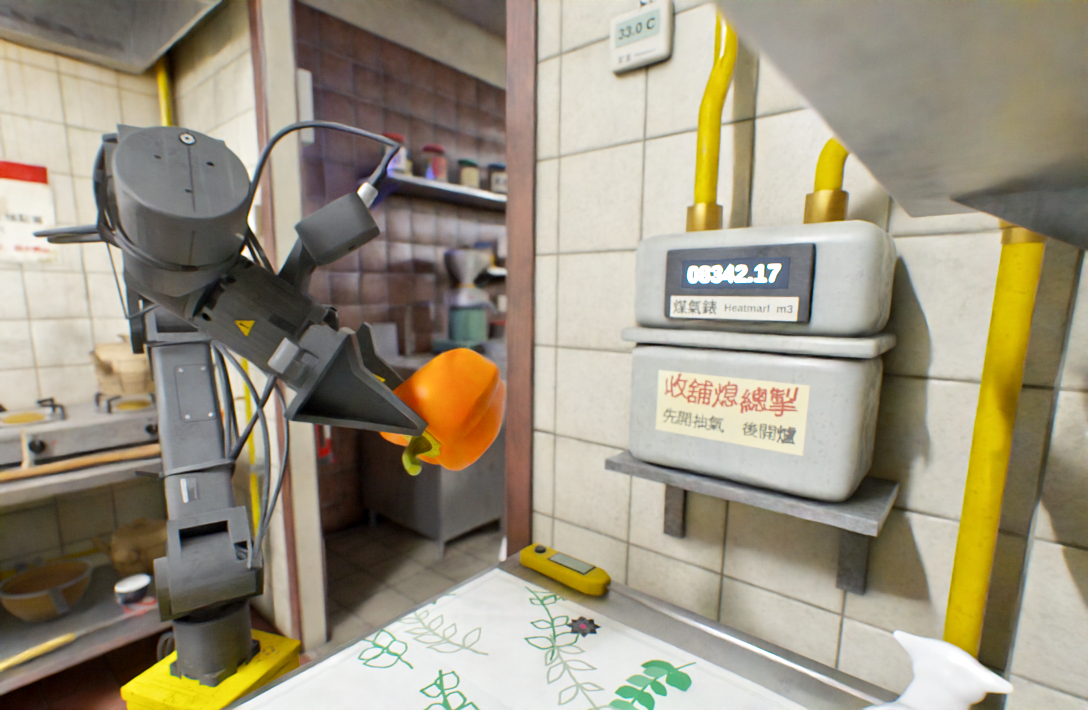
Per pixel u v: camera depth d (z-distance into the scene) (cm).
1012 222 28.0
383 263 261.8
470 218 301.2
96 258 177.7
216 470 48.5
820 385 50.8
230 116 161.6
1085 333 49.3
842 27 10.9
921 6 10.1
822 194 53.1
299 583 168.6
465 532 263.1
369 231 34.9
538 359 93.0
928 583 59.4
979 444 48.2
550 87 84.7
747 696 40.0
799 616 69.0
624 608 51.7
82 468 137.0
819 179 53.9
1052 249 50.0
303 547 168.1
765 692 40.5
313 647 174.6
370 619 191.1
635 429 64.9
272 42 144.6
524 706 39.0
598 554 89.4
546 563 57.2
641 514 83.0
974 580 49.3
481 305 271.8
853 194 59.8
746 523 72.2
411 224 271.8
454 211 291.8
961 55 12.1
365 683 41.2
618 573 87.1
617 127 77.9
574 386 88.6
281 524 171.8
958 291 54.8
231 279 33.4
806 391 51.6
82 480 131.9
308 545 169.4
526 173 88.4
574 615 50.4
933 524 58.4
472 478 239.4
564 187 85.3
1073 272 49.4
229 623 47.0
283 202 151.6
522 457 96.5
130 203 26.6
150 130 28.0
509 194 91.3
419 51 263.4
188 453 48.3
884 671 63.3
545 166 87.2
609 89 78.1
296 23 217.8
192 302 32.6
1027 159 21.1
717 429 58.0
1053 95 14.5
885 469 60.8
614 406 84.0
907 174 23.6
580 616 50.2
